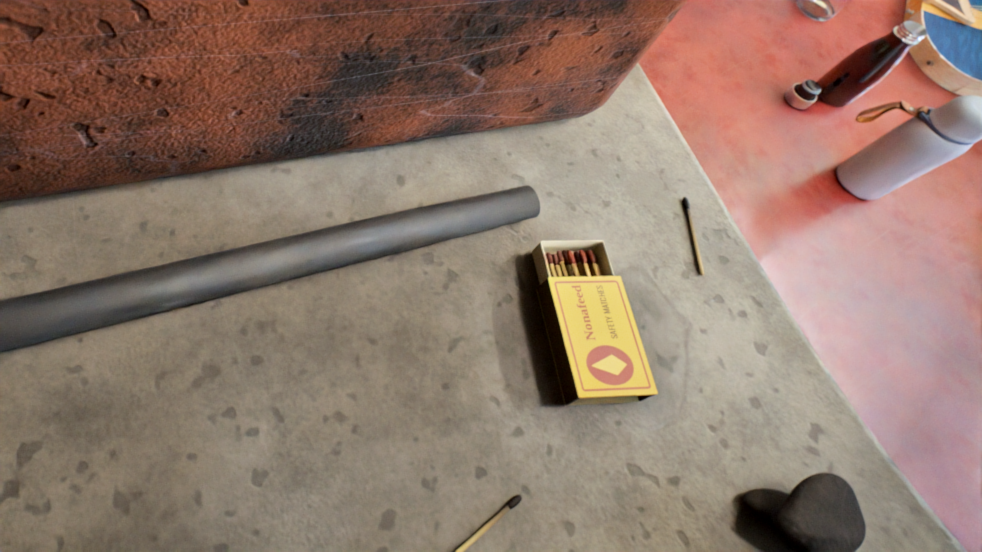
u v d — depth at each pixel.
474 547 0.294
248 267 0.330
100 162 0.329
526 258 0.373
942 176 1.271
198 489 0.291
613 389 0.324
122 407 0.305
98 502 0.284
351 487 0.300
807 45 1.421
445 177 0.395
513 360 0.341
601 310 0.345
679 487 0.320
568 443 0.323
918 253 1.170
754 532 0.315
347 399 0.320
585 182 0.406
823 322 1.072
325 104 0.337
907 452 0.984
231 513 0.289
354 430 0.312
